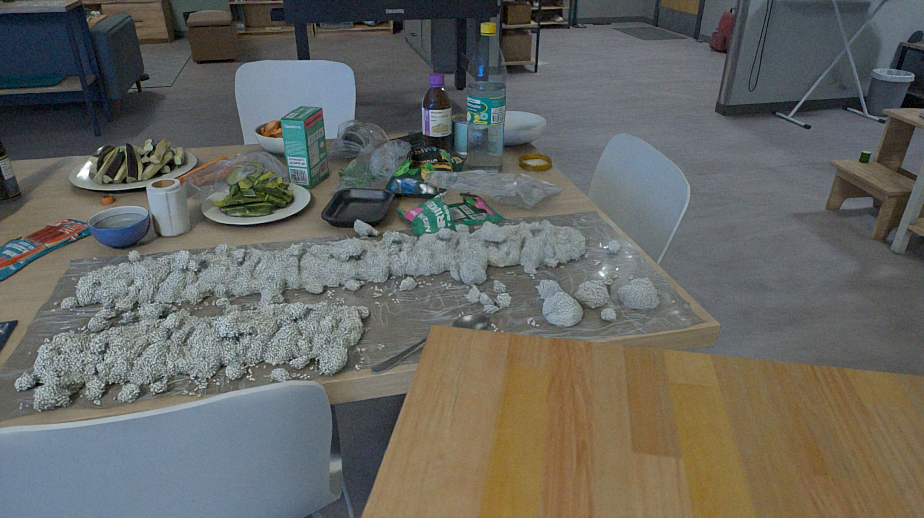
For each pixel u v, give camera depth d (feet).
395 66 19.744
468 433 1.732
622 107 15.802
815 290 8.218
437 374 1.950
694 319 3.204
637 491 1.562
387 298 3.357
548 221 4.173
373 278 3.491
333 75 7.742
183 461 2.558
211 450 2.566
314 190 4.639
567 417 1.789
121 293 3.278
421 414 1.795
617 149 5.402
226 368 2.760
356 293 3.400
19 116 14.830
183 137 13.527
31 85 12.932
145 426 2.354
